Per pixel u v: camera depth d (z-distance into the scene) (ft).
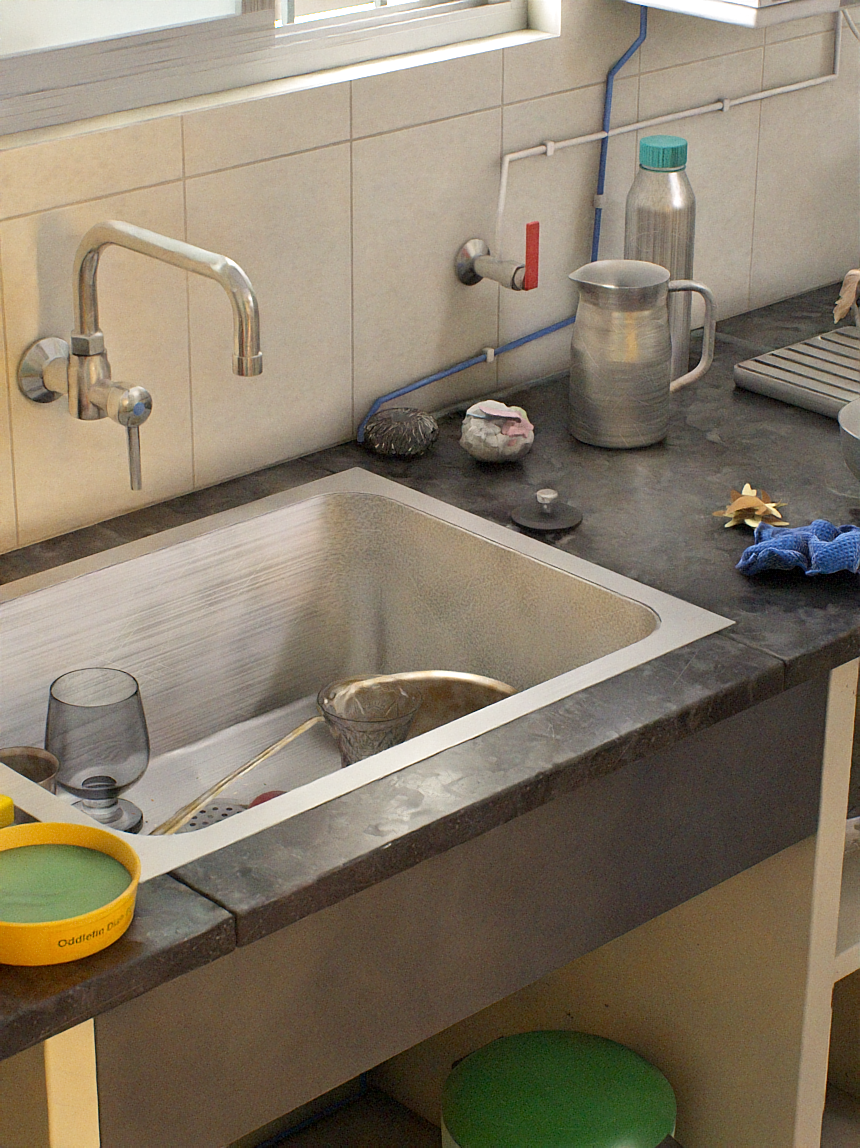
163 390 7.857
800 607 7.314
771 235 9.669
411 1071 9.395
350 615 8.190
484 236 8.614
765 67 9.349
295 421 8.275
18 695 7.416
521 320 8.864
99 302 7.586
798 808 7.447
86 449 7.720
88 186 7.432
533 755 6.501
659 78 8.974
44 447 7.609
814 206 9.795
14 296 7.370
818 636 7.142
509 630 7.746
